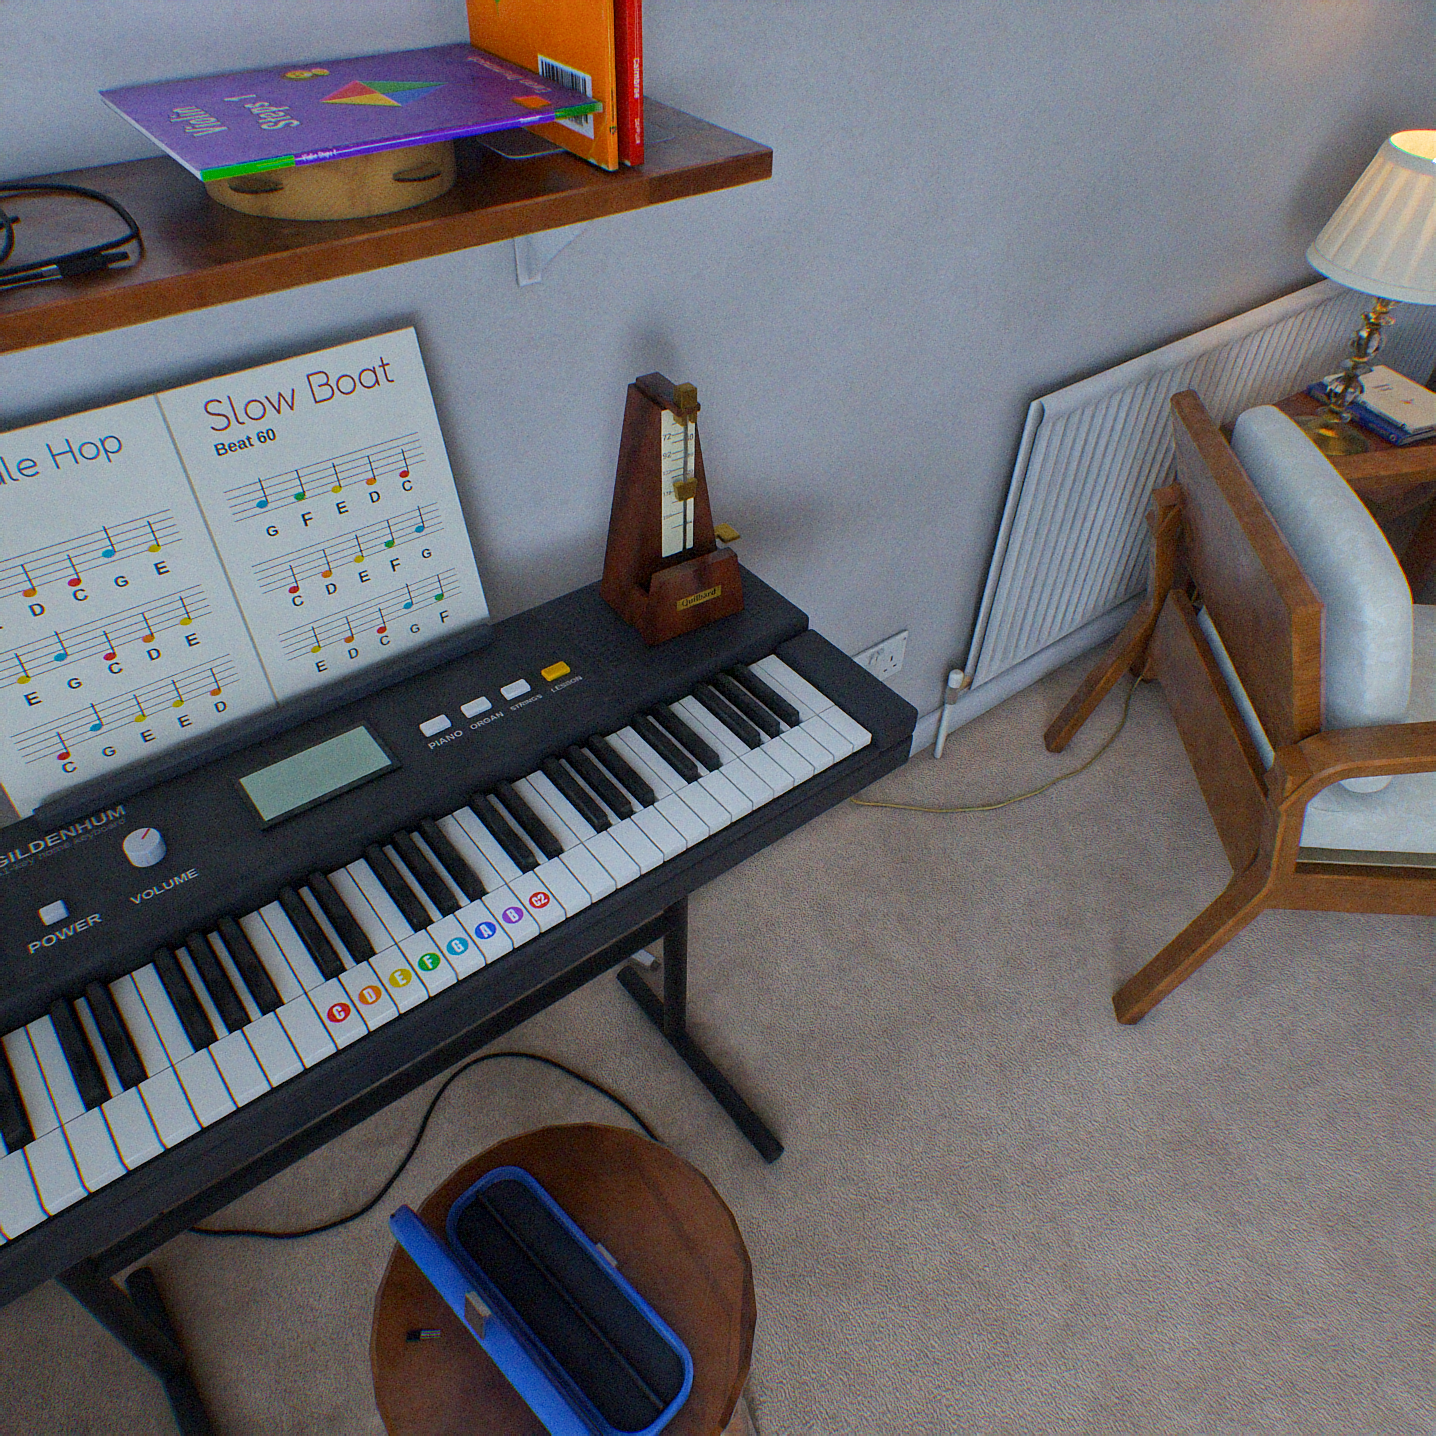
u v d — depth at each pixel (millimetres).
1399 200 1521
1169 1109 1555
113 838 852
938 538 1709
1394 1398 1297
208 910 811
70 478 799
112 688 869
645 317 1118
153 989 783
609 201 768
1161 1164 1496
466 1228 941
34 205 695
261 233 673
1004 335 1519
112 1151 697
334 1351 1298
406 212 707
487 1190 965
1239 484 1368
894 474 1541
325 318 913
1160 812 1971
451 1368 873
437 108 716
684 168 792
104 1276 1069
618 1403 849
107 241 656
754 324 1217
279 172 671
